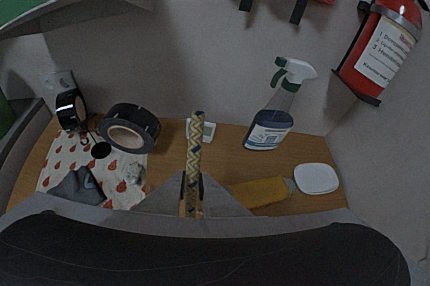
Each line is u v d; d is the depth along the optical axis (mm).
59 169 321
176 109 471
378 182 301
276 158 443
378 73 203
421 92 175
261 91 411
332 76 347
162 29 275
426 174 164
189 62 347
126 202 313
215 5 234
